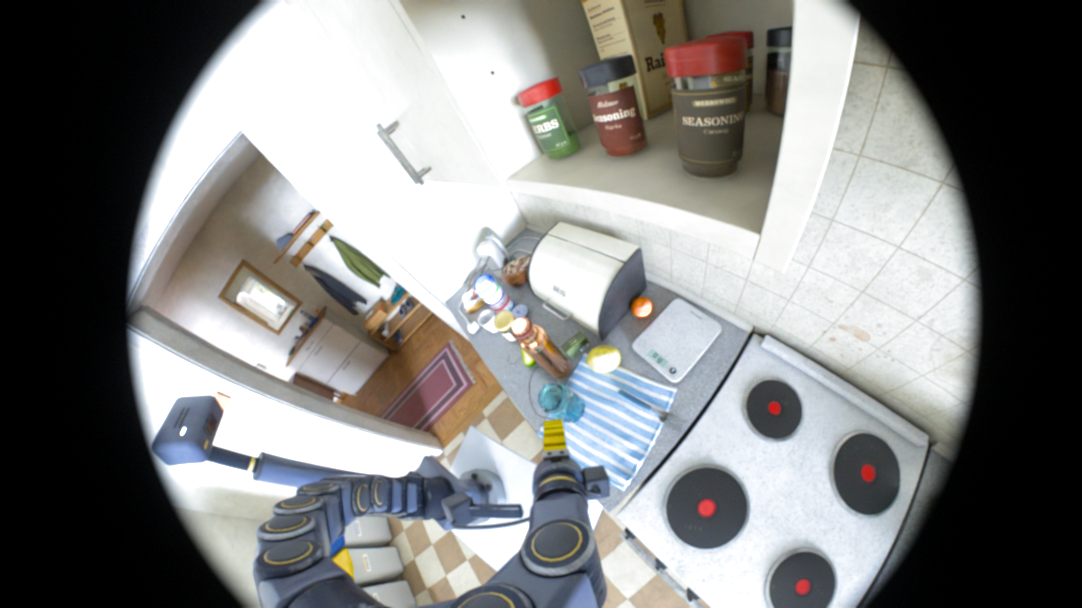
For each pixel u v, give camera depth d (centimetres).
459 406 189.1
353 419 114.1
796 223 7.3
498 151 23.8
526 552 9.7
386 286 255.5
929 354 16.9
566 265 73.8
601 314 64.8
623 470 49.7
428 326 271.3
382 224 82.4
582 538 10.1
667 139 18.1
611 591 82.9
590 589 8.0
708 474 41.3
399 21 12.3
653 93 20.9
